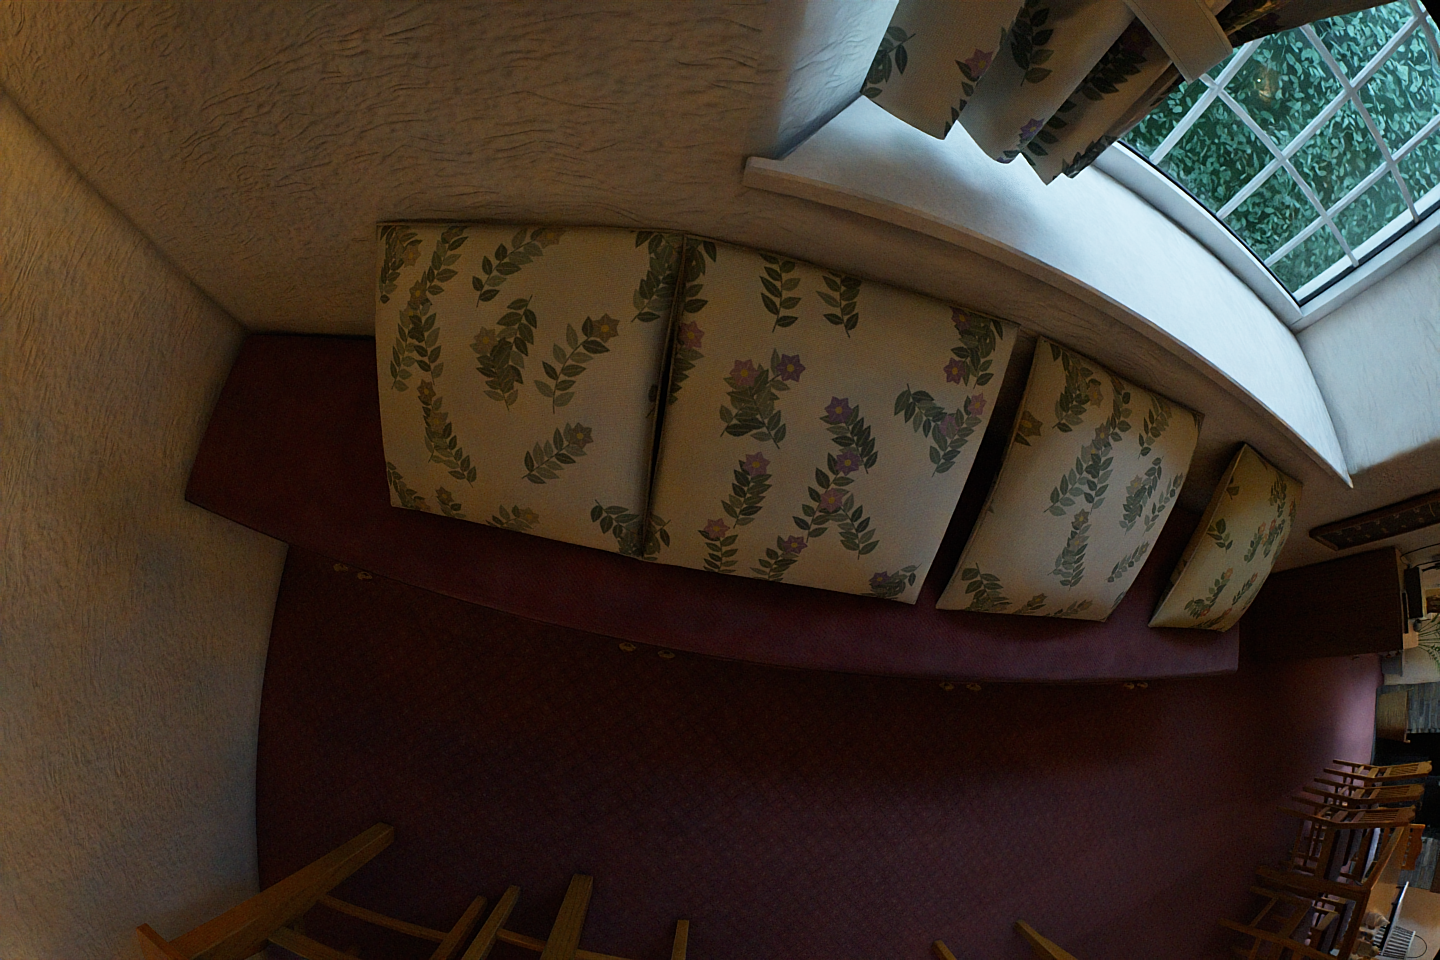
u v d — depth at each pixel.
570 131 0.340
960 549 0.661
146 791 0.429
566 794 0.916
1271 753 0.905
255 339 0.726
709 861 0.884
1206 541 0.537
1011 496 0.525
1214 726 0.970
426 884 0.802
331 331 0.747
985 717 1.004
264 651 0.922
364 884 0.773
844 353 0.448
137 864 0.324
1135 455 0.447
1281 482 0.441
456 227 0.452
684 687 1.007
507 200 0.430
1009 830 0.905
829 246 0.435
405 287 0.449
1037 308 0.423
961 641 0.625
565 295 0.445
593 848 0.879
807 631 0.627
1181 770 0.927
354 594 1.008
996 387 0.467
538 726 0.959
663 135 0.338
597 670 1.006
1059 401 0.458
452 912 0.785
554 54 0.260
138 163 0.246
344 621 0.986
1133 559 0.519
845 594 0.641
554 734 0.956
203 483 0.624
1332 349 0.345
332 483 0.640
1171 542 0.697
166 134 0.229
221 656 0.756
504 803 0.896
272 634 0.950
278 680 0.915
